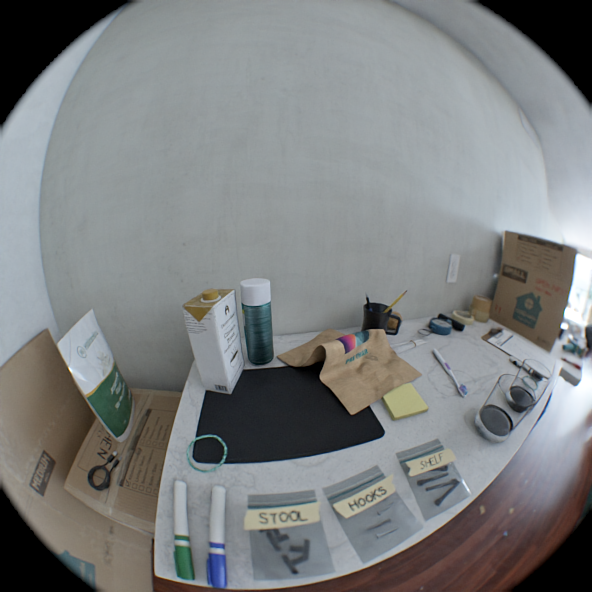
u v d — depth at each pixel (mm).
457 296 716
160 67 177
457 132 441
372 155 441
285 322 564
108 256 368
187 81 239
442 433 242
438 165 486
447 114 405
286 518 131
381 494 163
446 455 192
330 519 145
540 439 509
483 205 588
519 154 528
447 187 523
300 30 204
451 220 575
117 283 401
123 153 278
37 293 255
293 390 365
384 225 527
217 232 436
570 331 488
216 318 293
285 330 573
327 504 165
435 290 665
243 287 372
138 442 304
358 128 402
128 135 259
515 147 504
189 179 369
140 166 313
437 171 494
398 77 328
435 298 680
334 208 480
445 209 553
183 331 500
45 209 213
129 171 307
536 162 586
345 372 414
